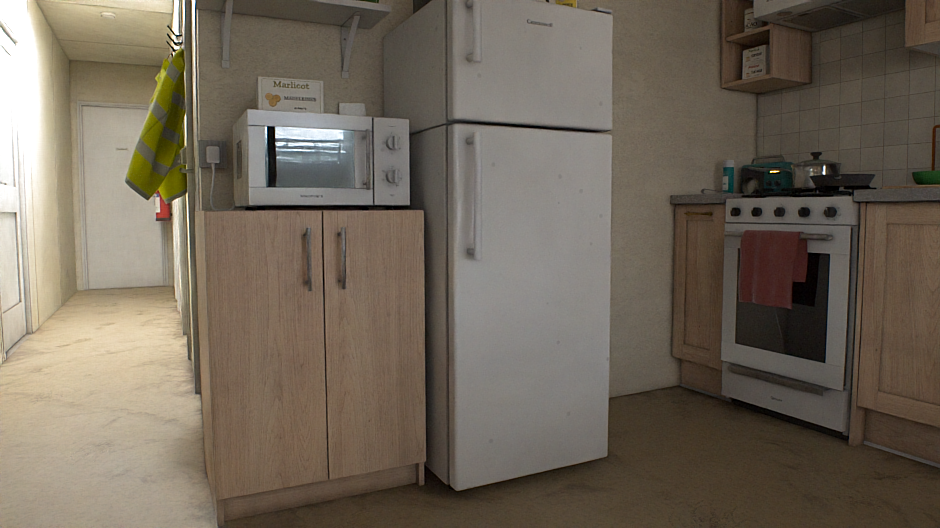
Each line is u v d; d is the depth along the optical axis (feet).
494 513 5.610
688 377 9.567
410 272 5.941
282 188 5.506
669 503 5.763
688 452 7.000
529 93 5.840
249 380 5.325
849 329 7.089
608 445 7.249
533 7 5.803
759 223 8.154
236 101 6.551
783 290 7.453
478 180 5.431
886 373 6.714
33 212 14.484
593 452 6.461
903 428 6.728
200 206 6.568
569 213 6.131
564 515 5.562
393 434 5.963
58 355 11.743
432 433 6.198
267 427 5.418
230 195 6.585
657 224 9.333
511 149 5.789
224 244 5.167
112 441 7.307
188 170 8.890
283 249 5.390
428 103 6.002
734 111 9.948
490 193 5.718
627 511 5.621
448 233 5.694
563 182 6.076
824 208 7.194
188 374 10.443
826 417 7.256
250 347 5.313
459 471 5.752
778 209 7.670
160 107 9.346
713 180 9.819
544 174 5.971
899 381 6.588
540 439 6.144
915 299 6.419
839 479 6.188
